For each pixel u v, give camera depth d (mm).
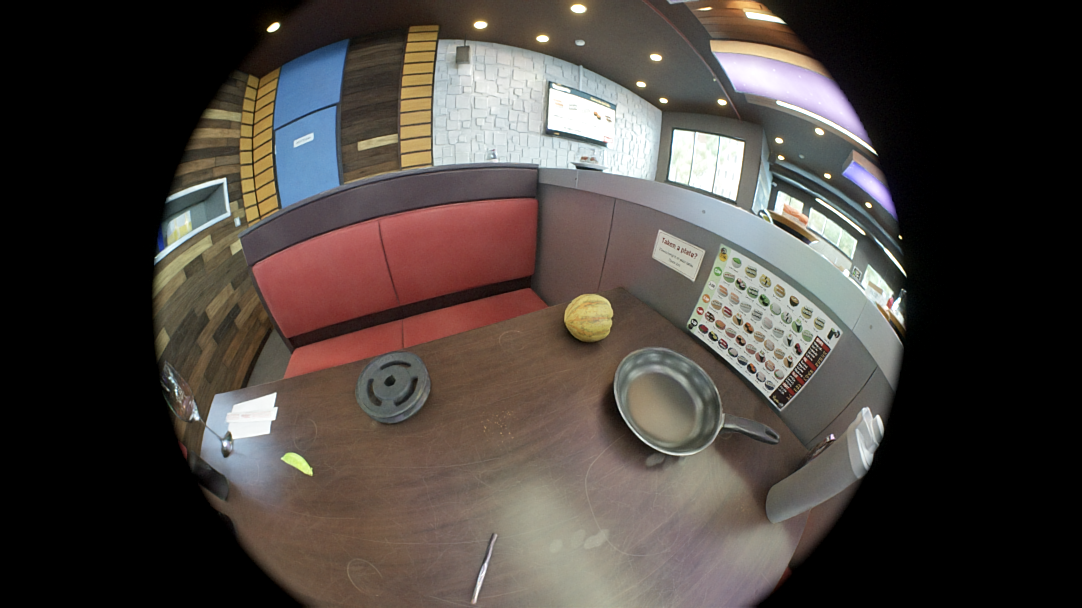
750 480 133
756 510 84
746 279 279
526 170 801
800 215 160
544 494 191
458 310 944
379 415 219
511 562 116
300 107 648
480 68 1571
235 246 609
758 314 263
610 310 368
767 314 244
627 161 3342
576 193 692
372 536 103
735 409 251
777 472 113
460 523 151
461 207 744
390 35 665
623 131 2923
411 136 1569
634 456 224
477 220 794
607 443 245
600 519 158
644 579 75
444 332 820
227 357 447
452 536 135
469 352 380
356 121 1172
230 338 526
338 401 250
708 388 272
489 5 628
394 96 1219
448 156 2135
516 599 72
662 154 3468
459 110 1848
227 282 528
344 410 240
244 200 612
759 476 129
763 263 244
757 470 140
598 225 648
